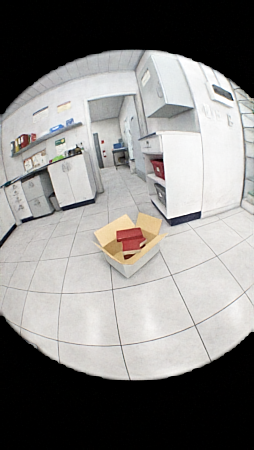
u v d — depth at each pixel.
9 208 1.679
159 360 0.284
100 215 1.729
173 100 0.734
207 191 1.168
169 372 0.189
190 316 0.495
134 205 1.846
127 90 1.677
